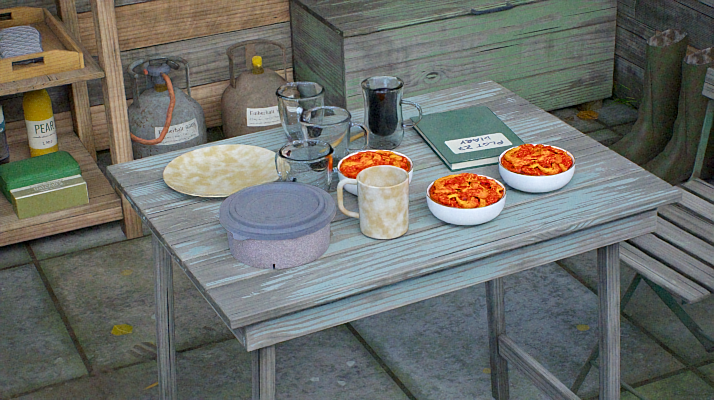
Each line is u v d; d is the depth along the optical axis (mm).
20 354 3090
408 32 3849
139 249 3533
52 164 3578
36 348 3111
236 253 1997
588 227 2128
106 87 3402
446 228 2073
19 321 3224
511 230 2059
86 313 3246
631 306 3181
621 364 2961
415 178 2240
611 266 2272
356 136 2392
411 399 2874
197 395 2913
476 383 2916
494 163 2276
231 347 3083
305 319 1941
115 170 2314
